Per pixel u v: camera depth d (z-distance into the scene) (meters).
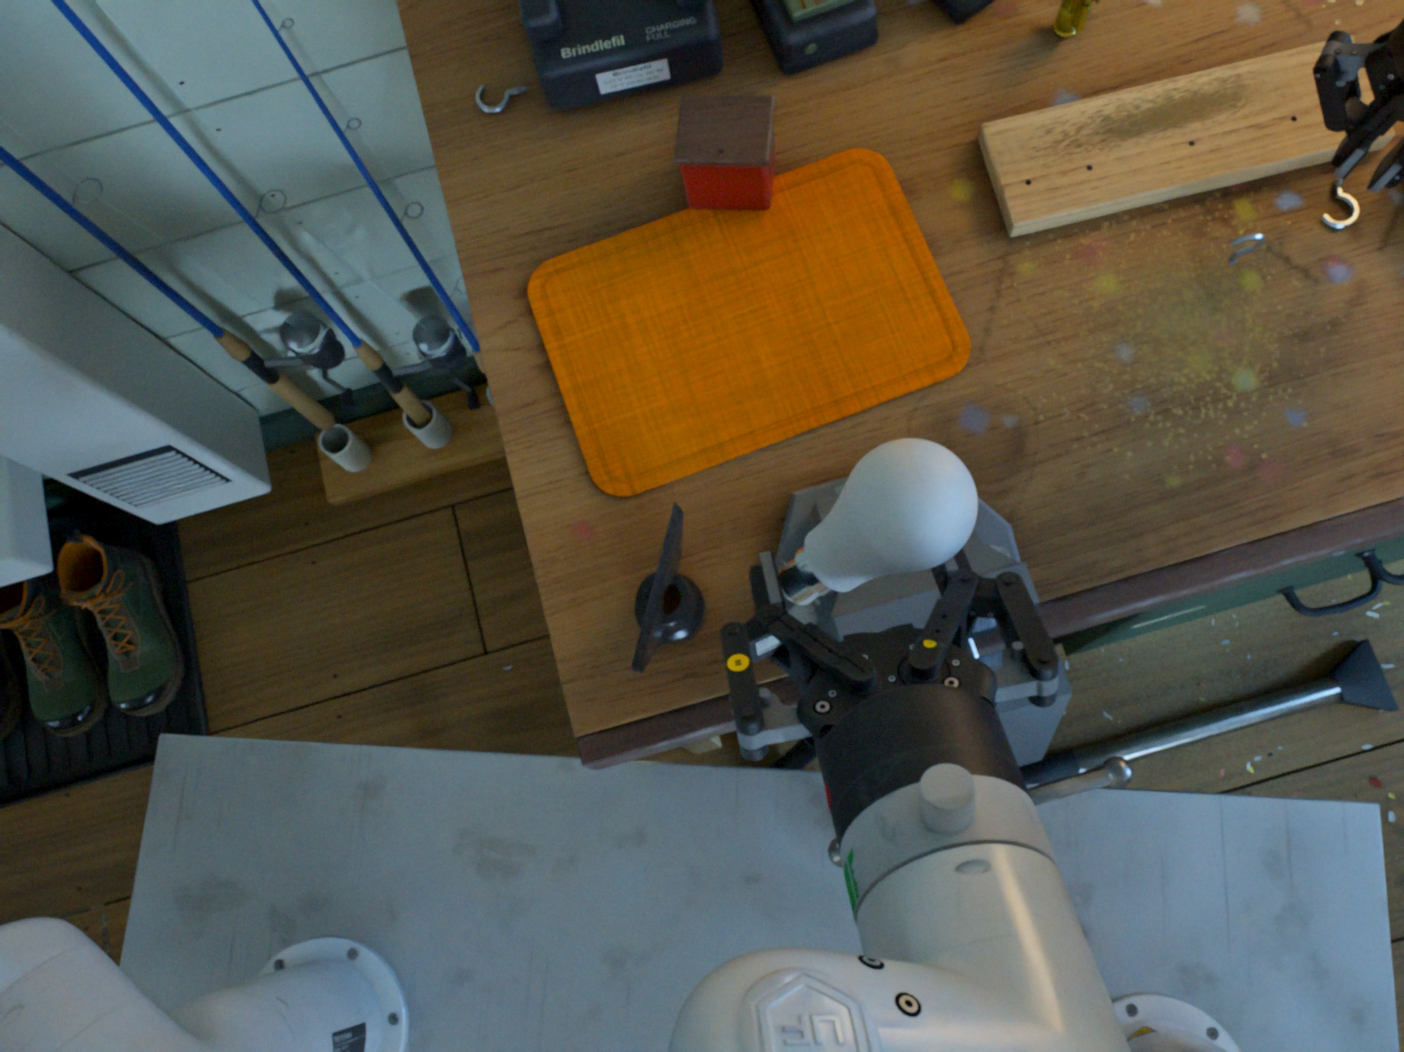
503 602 1.674
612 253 0.802
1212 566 0.722
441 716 1.639
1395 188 0.776
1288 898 0.821
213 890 0.876
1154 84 0.788
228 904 0.873
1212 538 0.726
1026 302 0.775
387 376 1.491
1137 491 0.737
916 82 0.822
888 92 0.822
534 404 0.782
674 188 0.815
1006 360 0.766
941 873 0.385
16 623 1.575
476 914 0.858
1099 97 0.788
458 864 0.868
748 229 0.799
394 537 1.711
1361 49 0.651
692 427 0.766
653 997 0.835
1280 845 0.831
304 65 1.039
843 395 0.764
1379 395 0.742
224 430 1.505
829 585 0.538
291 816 0.886
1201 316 0.764
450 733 1.632
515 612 1.669
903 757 0.422
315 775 0.893
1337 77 0.665
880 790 0.418
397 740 1.635
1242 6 0.819
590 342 0.786
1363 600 1.373
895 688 0.479
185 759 0.903
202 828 0.889
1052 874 0.395
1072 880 0.835
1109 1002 0.366
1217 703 1.569
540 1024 0.836
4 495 1.294
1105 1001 0.363
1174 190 0.772
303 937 0.863
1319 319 0.757
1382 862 0.823
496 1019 0.839
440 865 0.869
